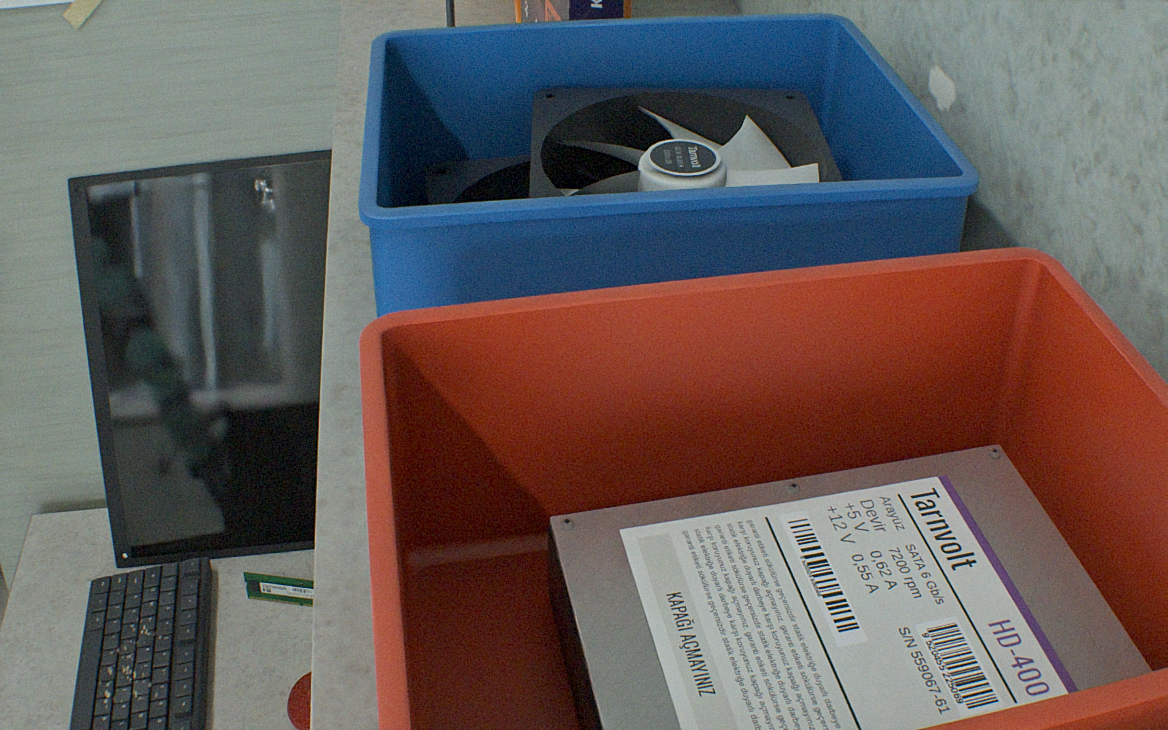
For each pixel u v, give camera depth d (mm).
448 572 349
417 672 318
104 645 1103
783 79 516
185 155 1137
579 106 480
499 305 321
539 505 354
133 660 1087
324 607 342
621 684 280
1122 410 307
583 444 346
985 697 274
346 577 352
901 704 273
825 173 439
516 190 504
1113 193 352
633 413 344
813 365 348
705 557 313
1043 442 350
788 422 357
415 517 347
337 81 653
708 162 442
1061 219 385
